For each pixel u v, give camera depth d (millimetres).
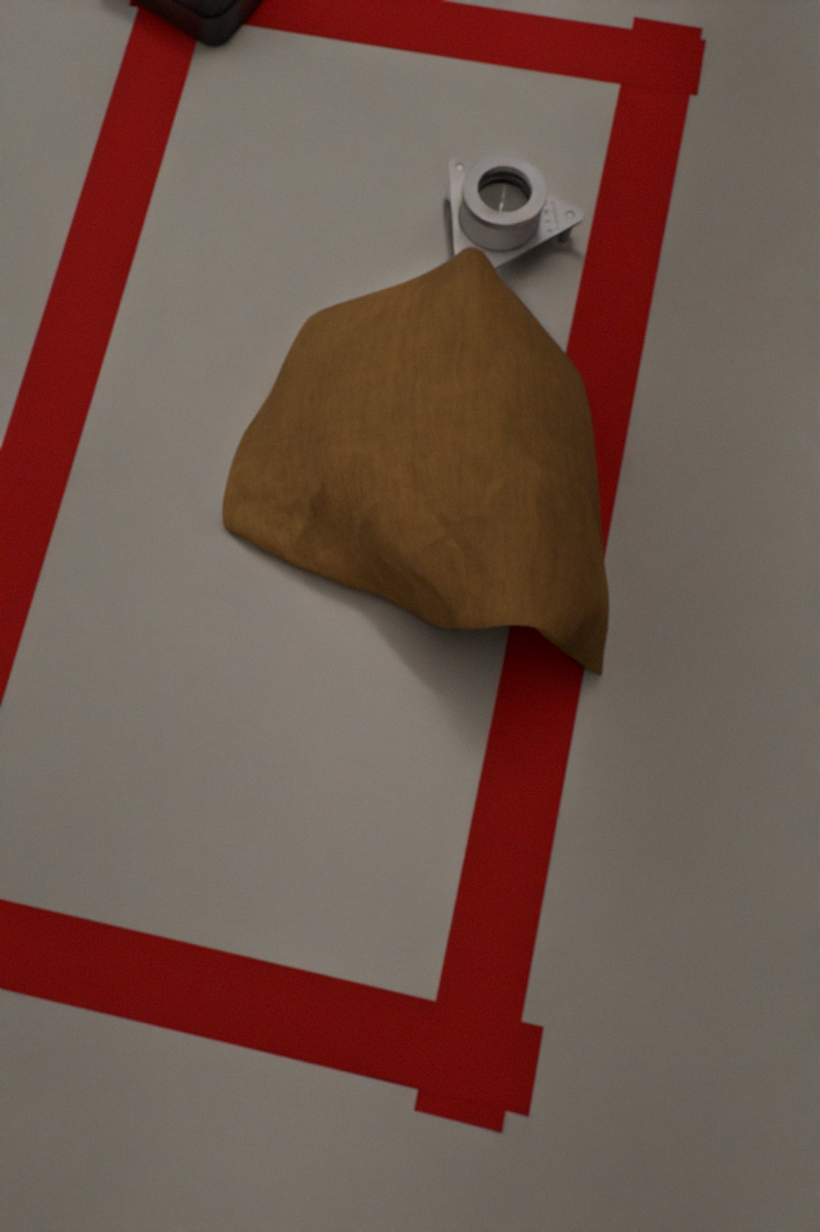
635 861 595
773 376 669
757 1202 551
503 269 692
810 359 672
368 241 699
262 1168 558
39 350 682
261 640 631
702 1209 550
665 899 590
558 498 571
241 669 627
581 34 737
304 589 639
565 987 579
